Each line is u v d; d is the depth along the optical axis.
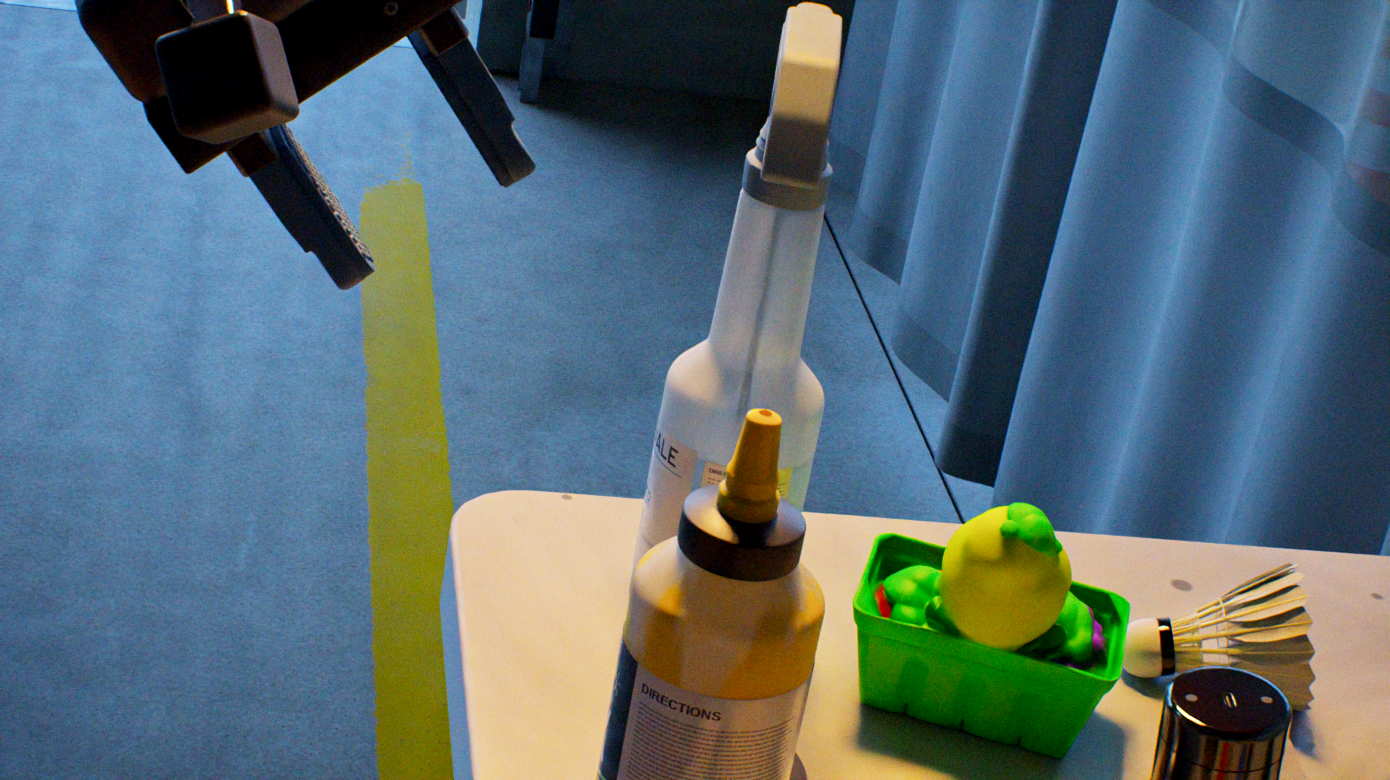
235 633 2.326
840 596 1.104
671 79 3.890
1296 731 1.065
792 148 0.942
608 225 3.369
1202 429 2.121
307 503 2.565
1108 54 2.344
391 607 2.413
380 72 3.758
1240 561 1.199
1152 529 2.193
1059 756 1.013
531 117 3.693
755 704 0.769
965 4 2.830
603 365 2.977
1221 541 2.067
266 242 3.131
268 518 2.525
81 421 2.638
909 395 3.047
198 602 2.362
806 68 0.949
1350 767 1.046
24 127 3.334
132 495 2.519
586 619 1.051
